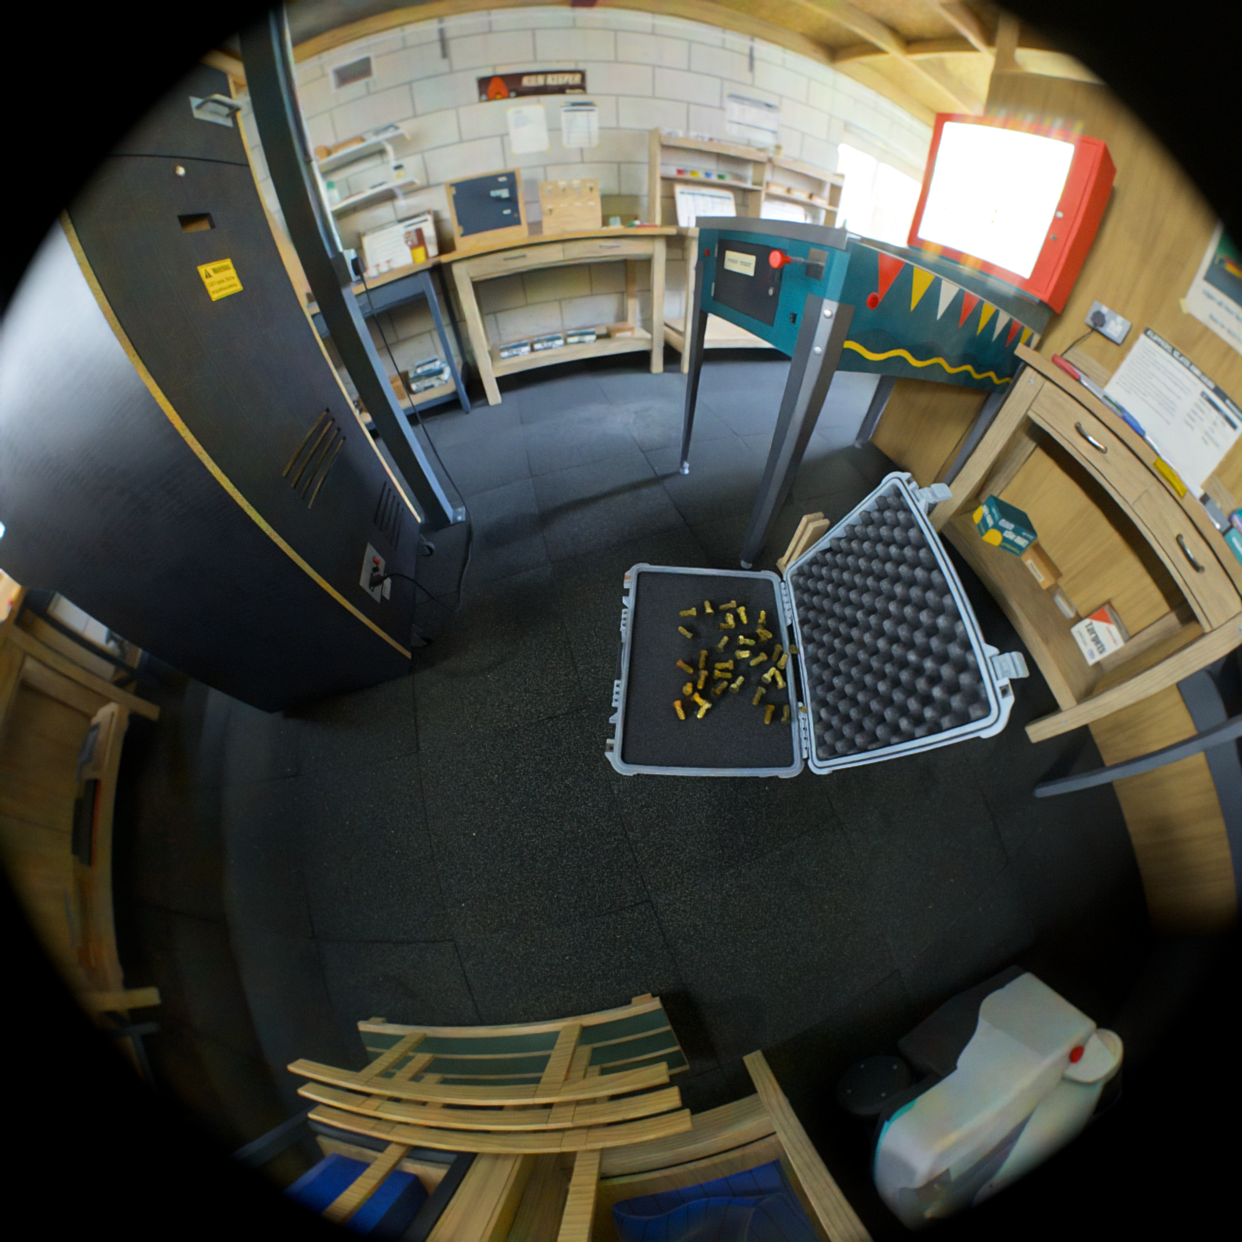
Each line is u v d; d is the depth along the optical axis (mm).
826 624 704
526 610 1024
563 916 584
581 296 1829
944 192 431
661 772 633
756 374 2015
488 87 545
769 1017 422
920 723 437
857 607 632
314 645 627
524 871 639
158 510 231
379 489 829
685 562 1116
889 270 373
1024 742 707
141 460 172
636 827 703
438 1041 334
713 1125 195
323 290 456
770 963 504
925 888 544
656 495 1295
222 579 384
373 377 701
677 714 704
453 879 612
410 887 585
